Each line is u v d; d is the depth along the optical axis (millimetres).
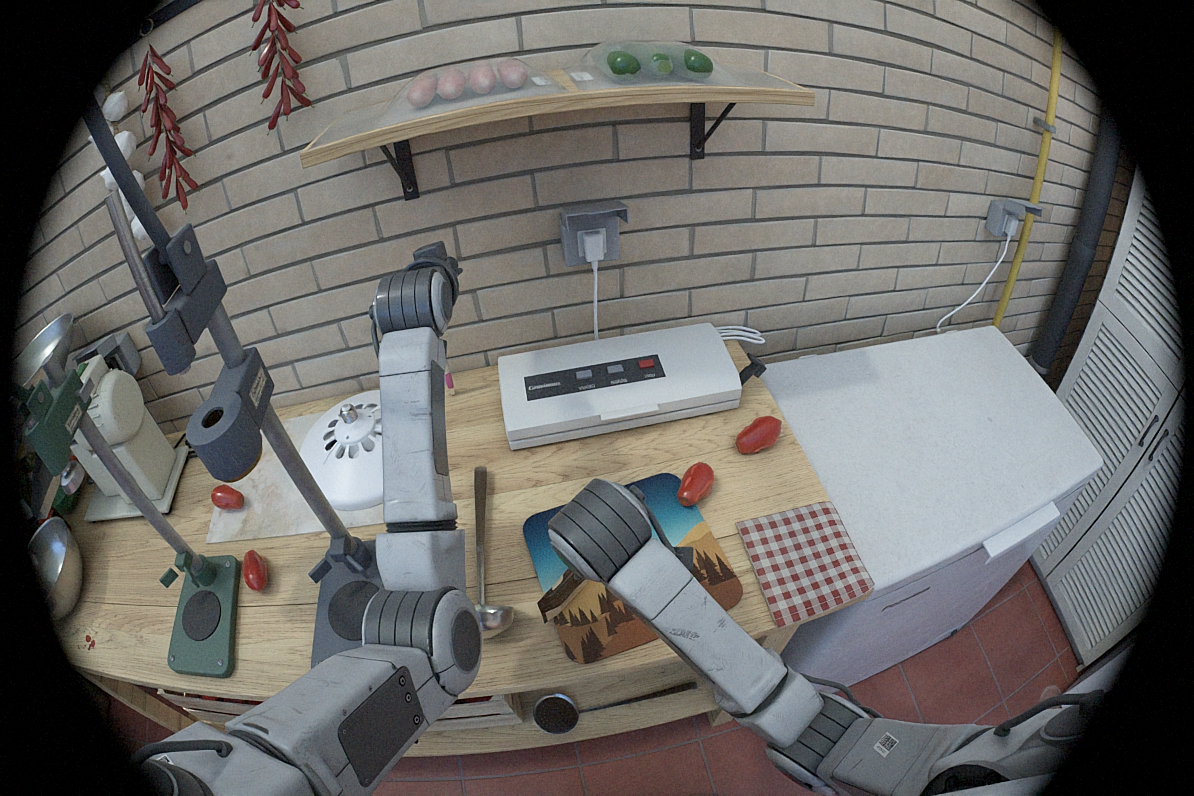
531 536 733
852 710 383
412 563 421
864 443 856
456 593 430
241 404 396
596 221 815
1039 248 1076
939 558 680
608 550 400
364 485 773
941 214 961
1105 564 1000
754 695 391
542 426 825
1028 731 171
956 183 909
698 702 1142
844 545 680
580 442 861
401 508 437
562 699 1161
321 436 831
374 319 493
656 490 779
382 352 469
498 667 598
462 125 512
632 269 940
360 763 255
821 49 698
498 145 744
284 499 791
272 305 826
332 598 642
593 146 775
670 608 400
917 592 768
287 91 551
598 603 654
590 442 860
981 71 719
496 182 784
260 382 460
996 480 761
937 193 922
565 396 839
